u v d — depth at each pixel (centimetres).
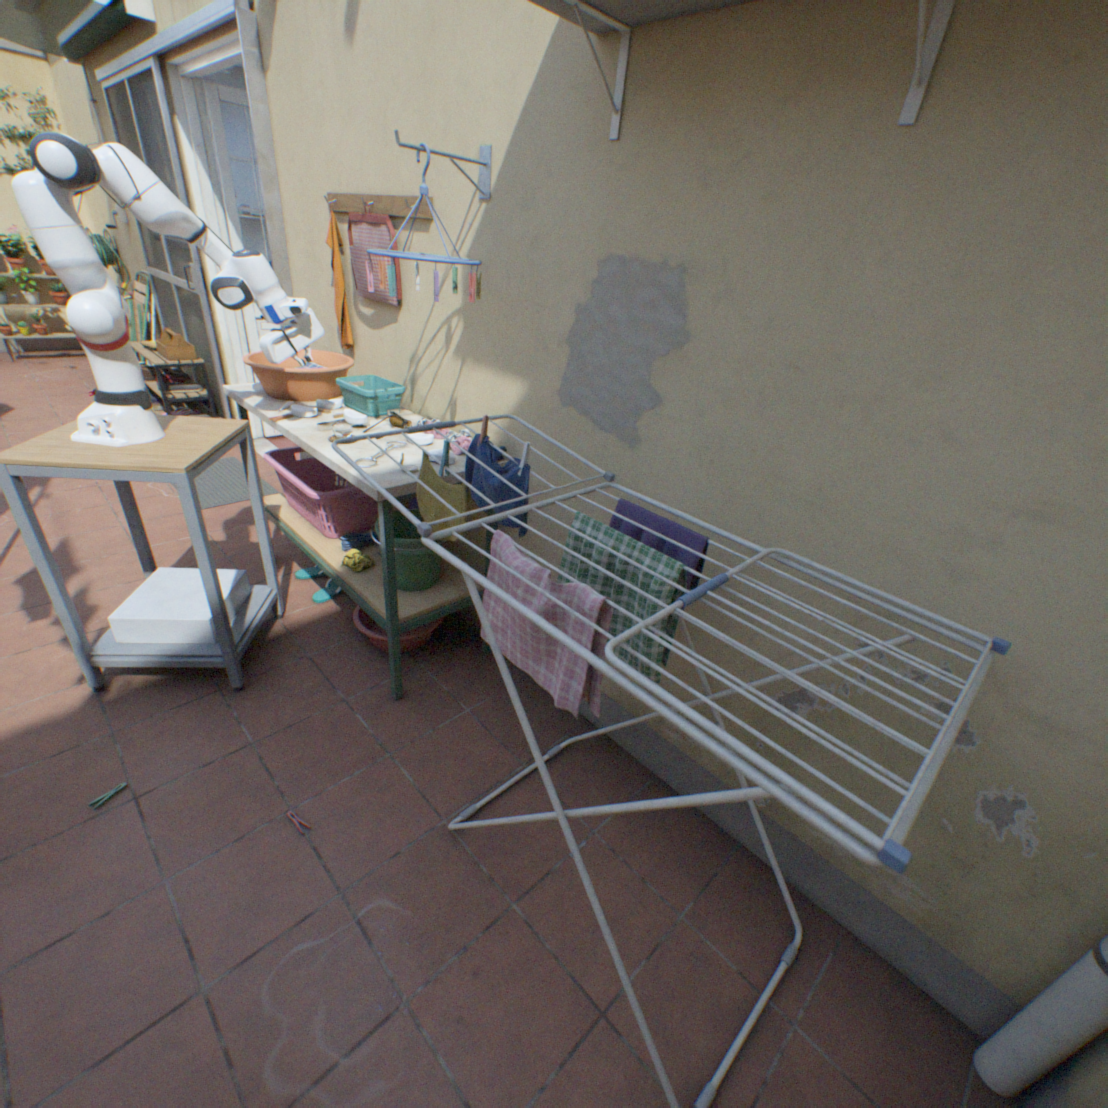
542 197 139.9
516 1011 116.2
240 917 126.5
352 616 228.1
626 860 147.7
